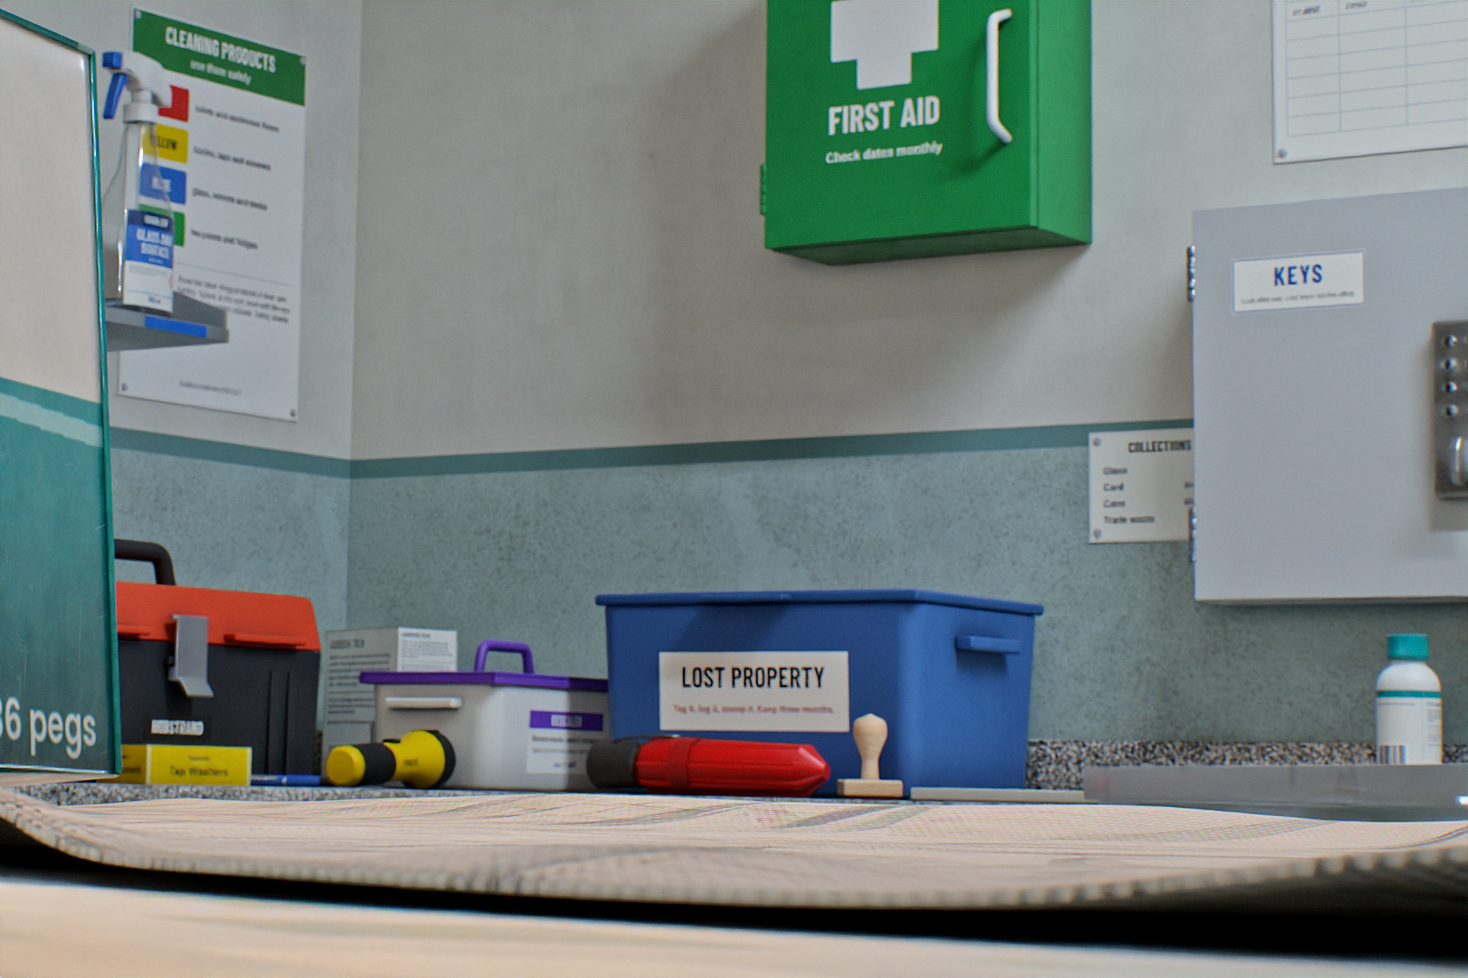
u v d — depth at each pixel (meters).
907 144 3.381
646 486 3.675
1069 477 3.378
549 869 0.188
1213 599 3.178
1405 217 3.110
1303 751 3.186
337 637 3.705
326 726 3.707
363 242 3.948
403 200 3.921
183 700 3.126
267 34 3.851
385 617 3.864
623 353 3.714
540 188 3.807
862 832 0.450
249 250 3.800
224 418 3.751
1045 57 3.335
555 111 3.807
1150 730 3.295
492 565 3.784
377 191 3.945
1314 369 3.145
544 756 3.285
